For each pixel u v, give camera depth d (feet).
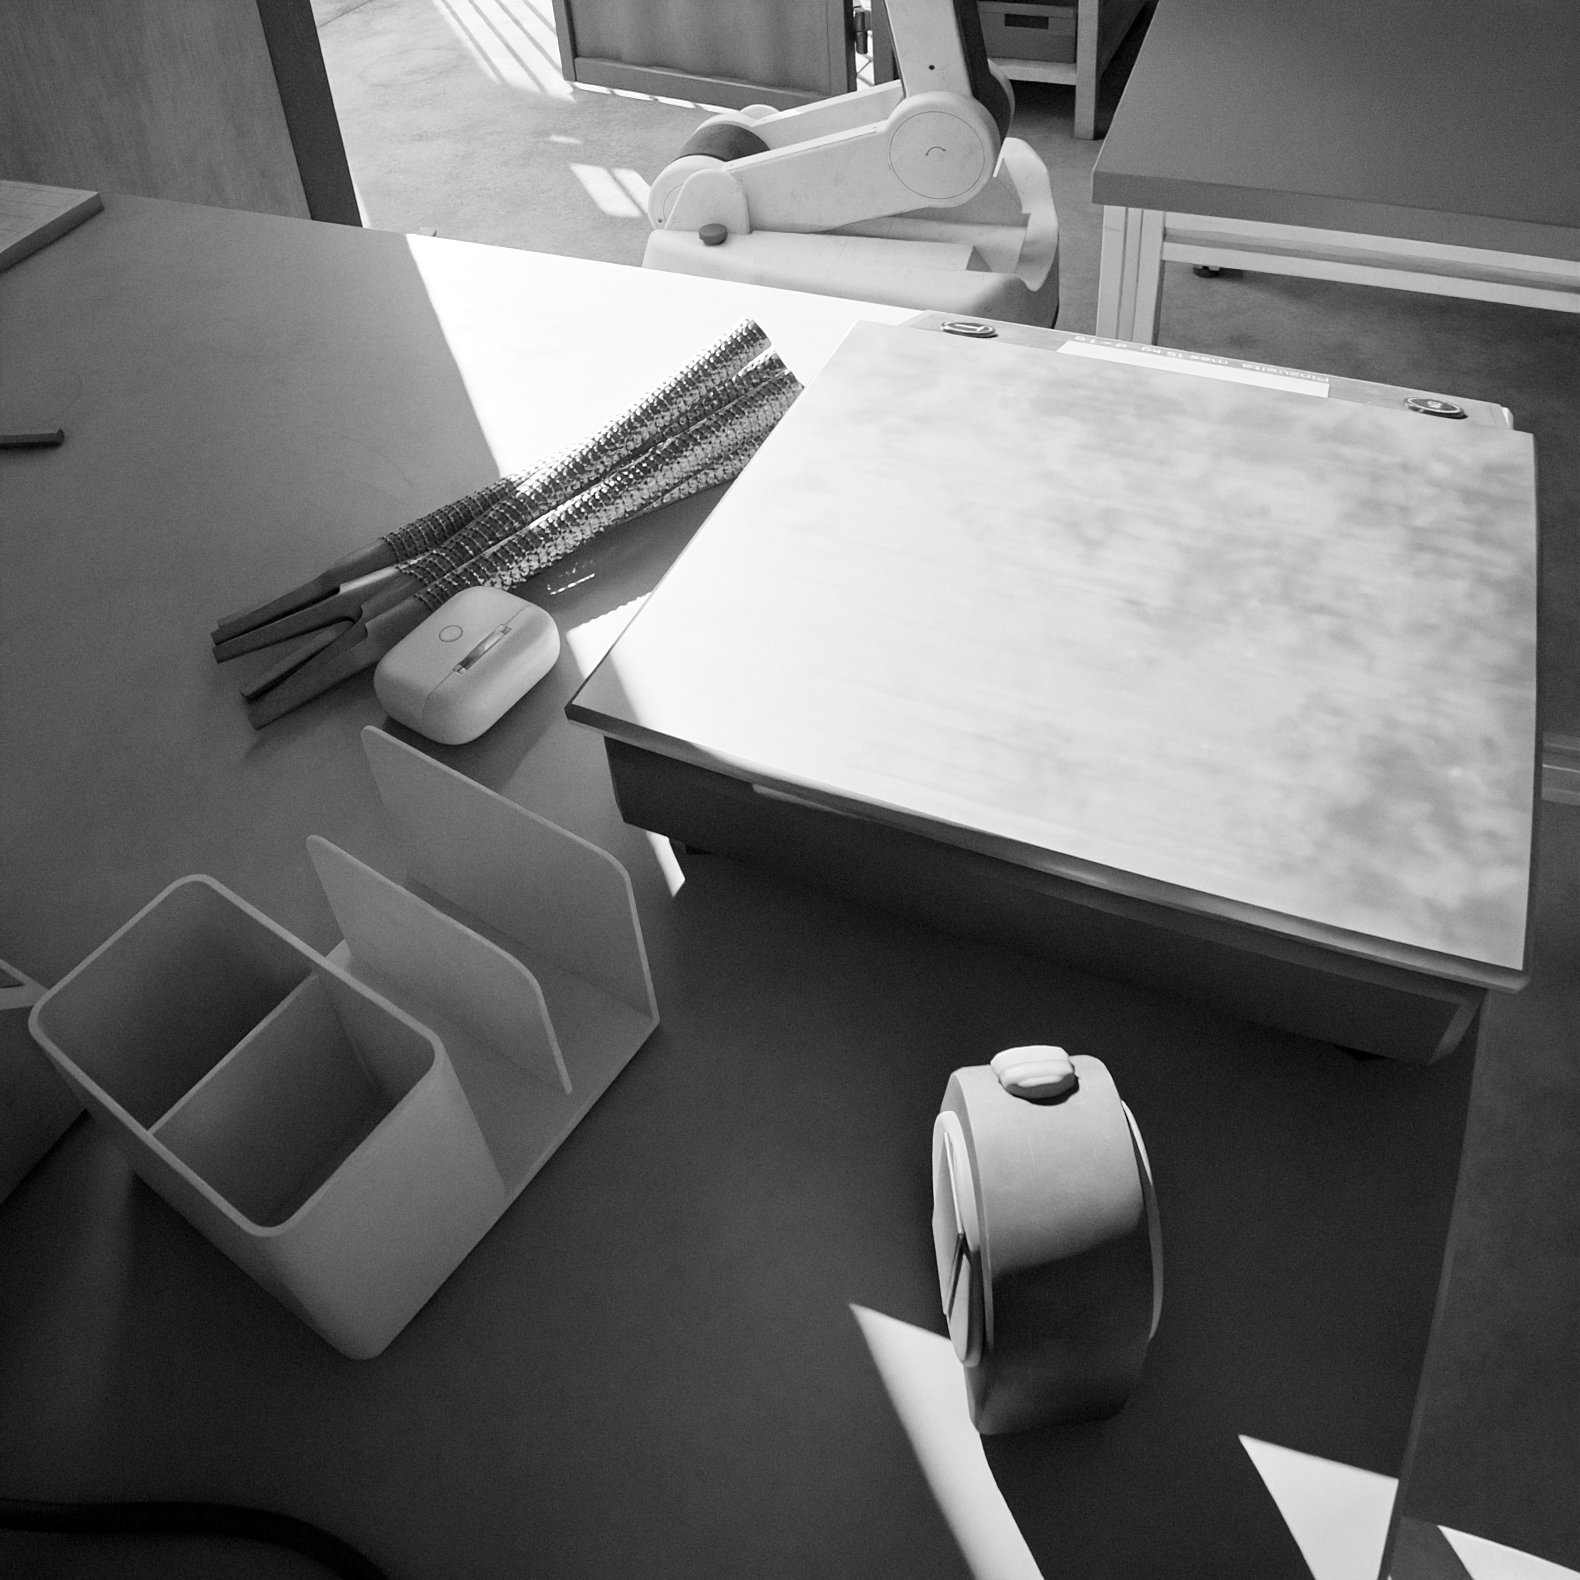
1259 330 7.294
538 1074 1.075
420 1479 0.816
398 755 1.139
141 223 2.743
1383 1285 0.829
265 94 4.326
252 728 1.489
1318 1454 0.737
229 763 1.447
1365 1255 0.852
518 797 1.364
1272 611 1.148
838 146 5.937
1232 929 0.952
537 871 1.093
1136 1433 0.780
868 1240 0.939
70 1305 0.940
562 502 1.678
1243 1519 0.712
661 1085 1.076
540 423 1.938
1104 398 1.451
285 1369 0.893
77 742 1.496
